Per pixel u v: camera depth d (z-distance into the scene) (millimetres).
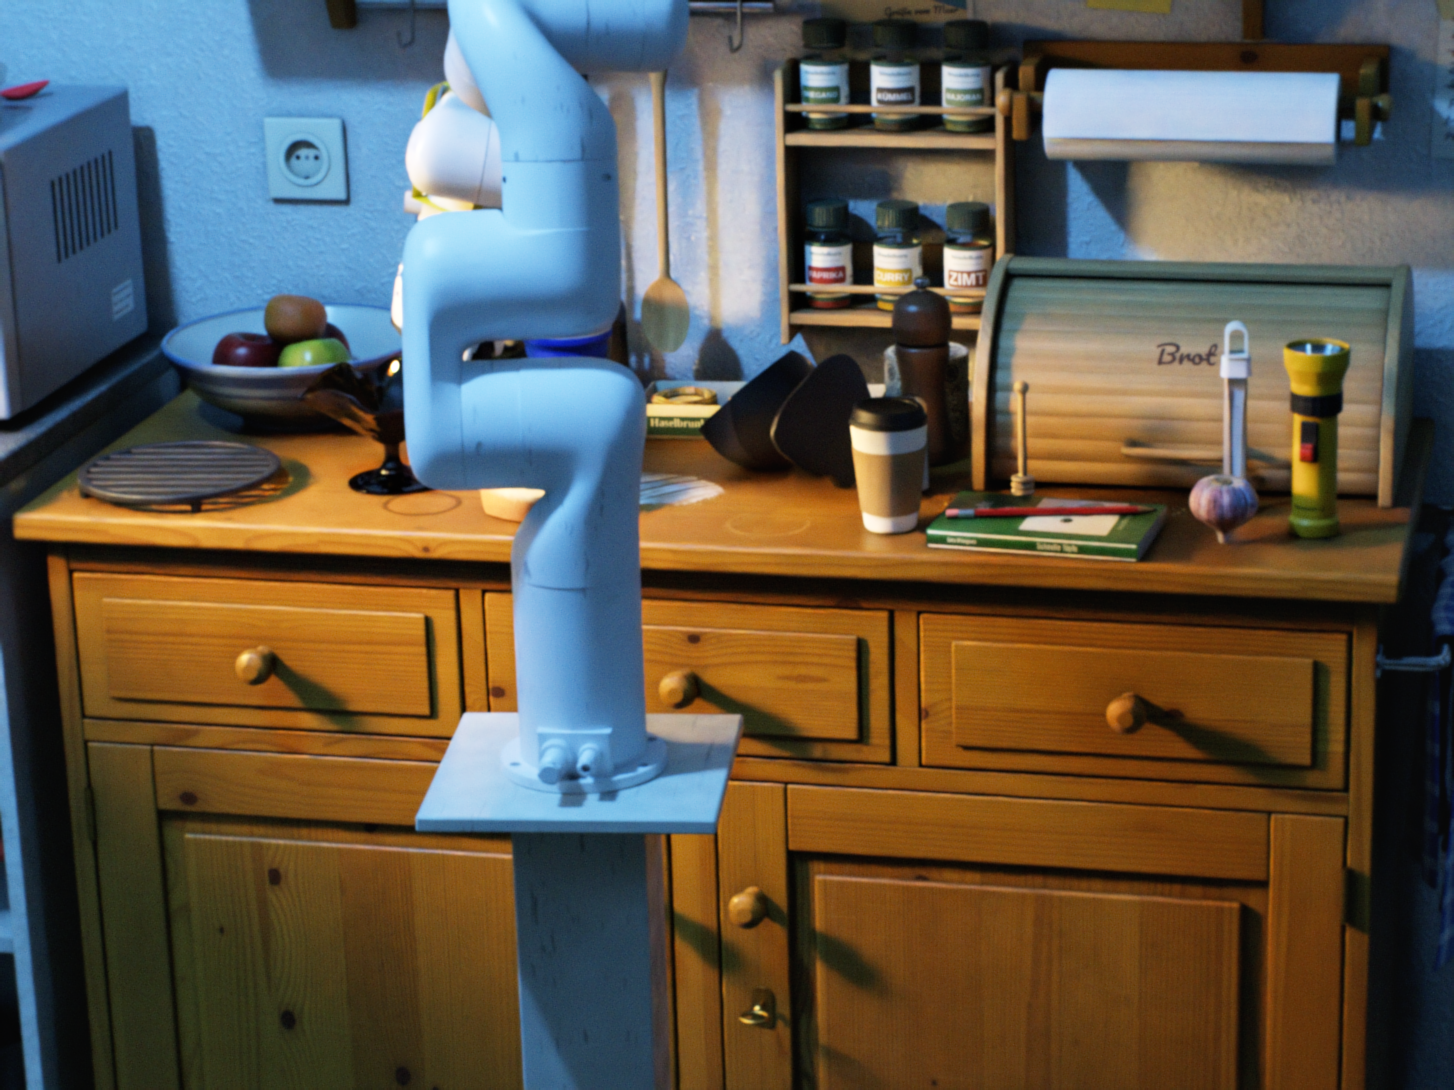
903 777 3156
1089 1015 3186
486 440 2656
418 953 3321
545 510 2693
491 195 3028
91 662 3304
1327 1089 3153
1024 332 3227
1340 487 3162
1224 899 3130
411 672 3228
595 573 2690
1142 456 3159
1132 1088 3198
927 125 3429
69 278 3447
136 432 3488
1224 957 3140
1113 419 3193
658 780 2747
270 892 3338
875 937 3211
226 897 3350
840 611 3122
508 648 3204
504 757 2774
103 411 3493
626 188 3529
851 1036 3246
